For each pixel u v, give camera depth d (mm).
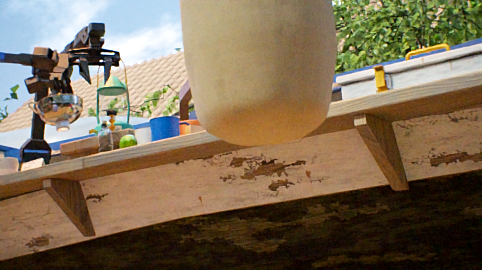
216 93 642
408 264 2214
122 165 2322
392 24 9935
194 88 669
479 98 1883
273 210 2261
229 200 2289
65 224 2570
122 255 2540
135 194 2429
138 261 2526
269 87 629
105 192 2475
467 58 2125
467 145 1999
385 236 2169
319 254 2260
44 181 2422
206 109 654
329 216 2203
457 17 10189
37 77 2551
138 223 2447
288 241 2281
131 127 2767
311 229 2239
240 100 635
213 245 2390
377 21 9679
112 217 2485
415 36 9794
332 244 2232
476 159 2000
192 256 2437
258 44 630
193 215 2355
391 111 1939
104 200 2484
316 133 2111
